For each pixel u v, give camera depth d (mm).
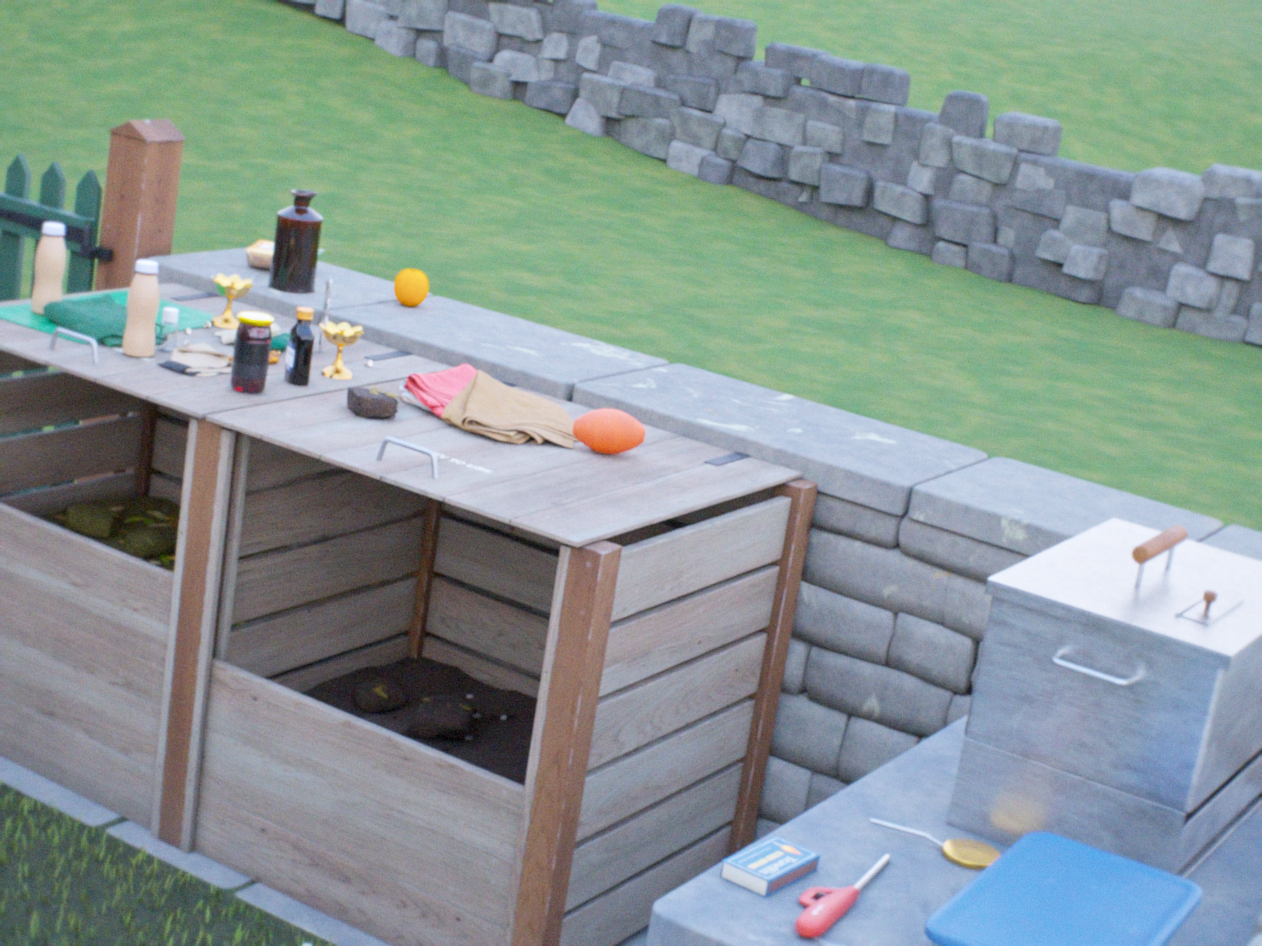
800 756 4225
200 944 3736
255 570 4078
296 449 3751
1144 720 2581
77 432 4726
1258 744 2800
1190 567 2848
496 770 4071
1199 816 2635
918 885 2549
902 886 2541
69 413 4690
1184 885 2434
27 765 4289
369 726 3810
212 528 3906
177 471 4890
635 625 3672
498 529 4557
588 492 3752
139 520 4770
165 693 4027
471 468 3784
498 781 3671
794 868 2498
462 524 4491
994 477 4174
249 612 4095
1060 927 2286
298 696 3889
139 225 4923
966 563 3982
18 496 4632
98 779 4184
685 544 3747
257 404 3983
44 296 4360
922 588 4040
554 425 4062
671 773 3936
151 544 4512
